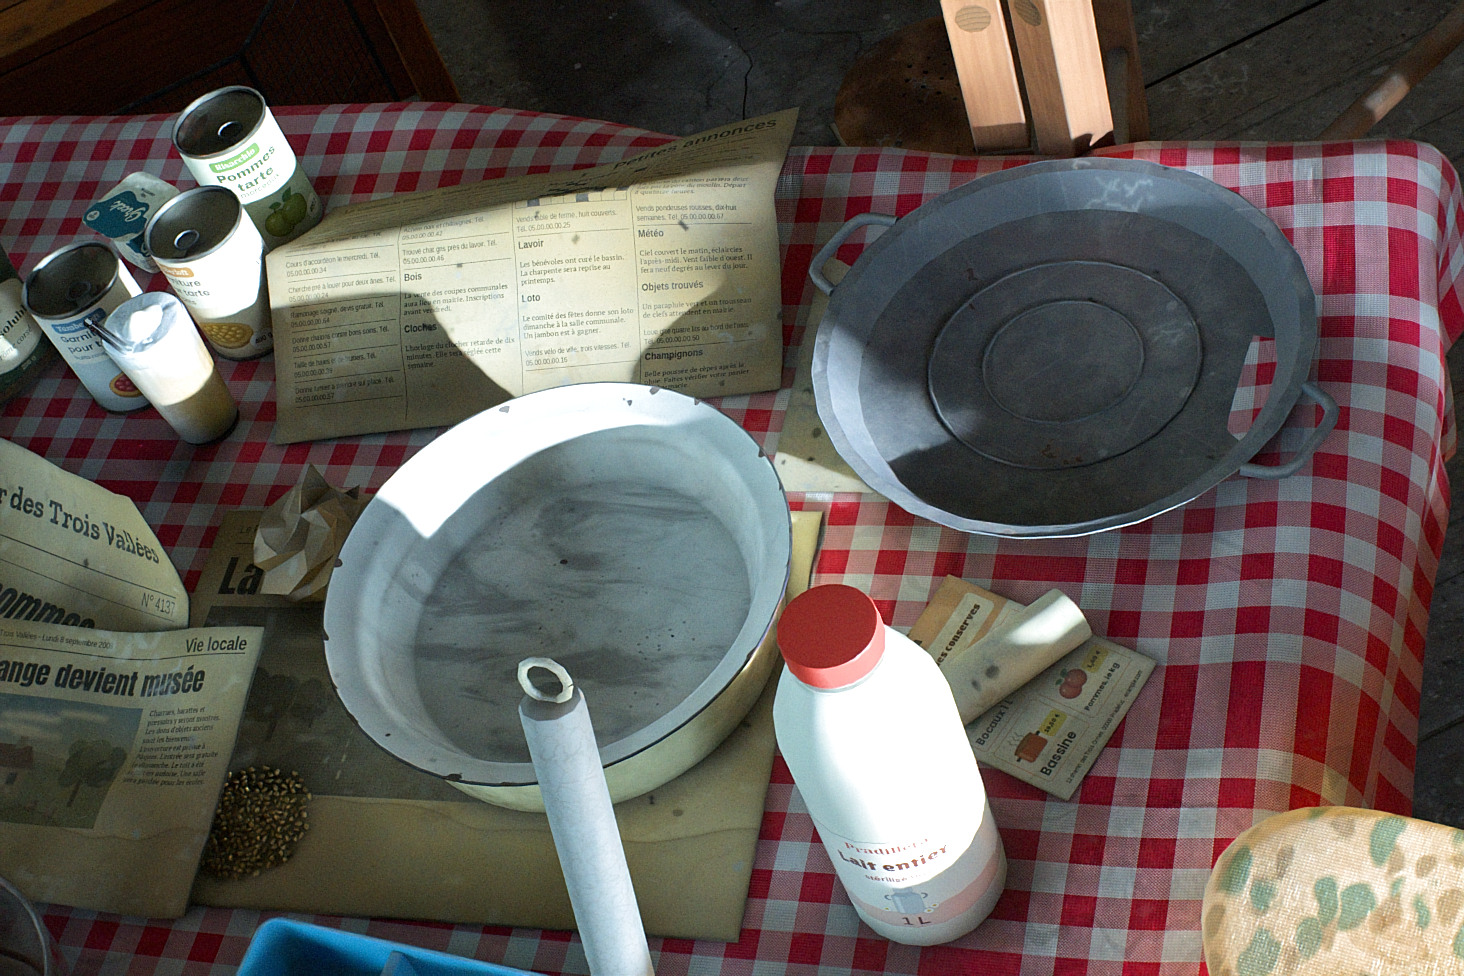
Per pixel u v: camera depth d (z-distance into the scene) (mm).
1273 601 1262
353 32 2704
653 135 1668
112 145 1814
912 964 1198
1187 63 2646
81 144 1825
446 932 1287
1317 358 1361
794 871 1251
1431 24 2579
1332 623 1251
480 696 1354
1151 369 1397
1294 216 1433
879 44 2696
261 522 1449
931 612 1332
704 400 1486
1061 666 1285
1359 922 1044
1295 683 1228
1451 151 2455
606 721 1319
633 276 1529
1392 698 1277
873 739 1055
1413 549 1302
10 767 1426
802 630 1042
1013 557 1343
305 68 2714
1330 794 1203
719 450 1364
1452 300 1497
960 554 1354
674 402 1391
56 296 1562
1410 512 1308
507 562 1414
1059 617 1269
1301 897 1059
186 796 1379
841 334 1457
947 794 1103
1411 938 1032
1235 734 1220
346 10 2680
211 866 1350
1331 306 1385
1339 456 1312
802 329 1502
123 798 1391
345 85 2751
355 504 1445
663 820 1290
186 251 1553
